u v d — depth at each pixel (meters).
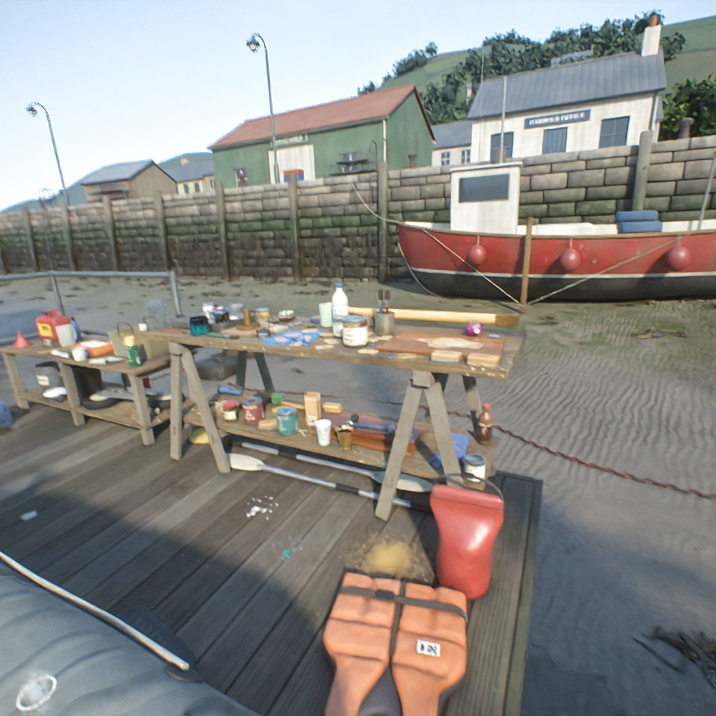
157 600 1.522
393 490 1.820
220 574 1.628
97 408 2.922
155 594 1.548
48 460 2.547
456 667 1.171
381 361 1.637
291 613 1.449
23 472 2.422
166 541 1.819
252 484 2.214
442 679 1.140
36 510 2.069
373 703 1.128
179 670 0.698
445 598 1.386
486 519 1.429
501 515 1.416
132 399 2.910
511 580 1.548
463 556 1.410
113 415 2.829
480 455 1.729
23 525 1.962
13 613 0.755
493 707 1.140
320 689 1.202
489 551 1.426
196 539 1.824
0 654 0.672
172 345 2.165
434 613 1.345
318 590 1.538
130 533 1.879
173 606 1.494
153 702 0.604
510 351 1.643
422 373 1.570
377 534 1.814
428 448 1.978
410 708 1.081
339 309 2.085
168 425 2.963
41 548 1.807
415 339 1.827
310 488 2.159
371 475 2.223
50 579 1.637
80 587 1.593
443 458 1.664
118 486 2.244
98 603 1.519
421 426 2.204
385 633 1.275
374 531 1.831
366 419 2.280
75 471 2.410
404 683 1.131
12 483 2.313
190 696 0.630
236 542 1.796
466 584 1.443
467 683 1.203
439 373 1.681
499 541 1.743
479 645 1.311
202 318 2.105
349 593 1.426
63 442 2.771
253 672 1.257
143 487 2.226
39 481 2.325
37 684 0.623
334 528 1.858
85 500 2.134
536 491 2.063
